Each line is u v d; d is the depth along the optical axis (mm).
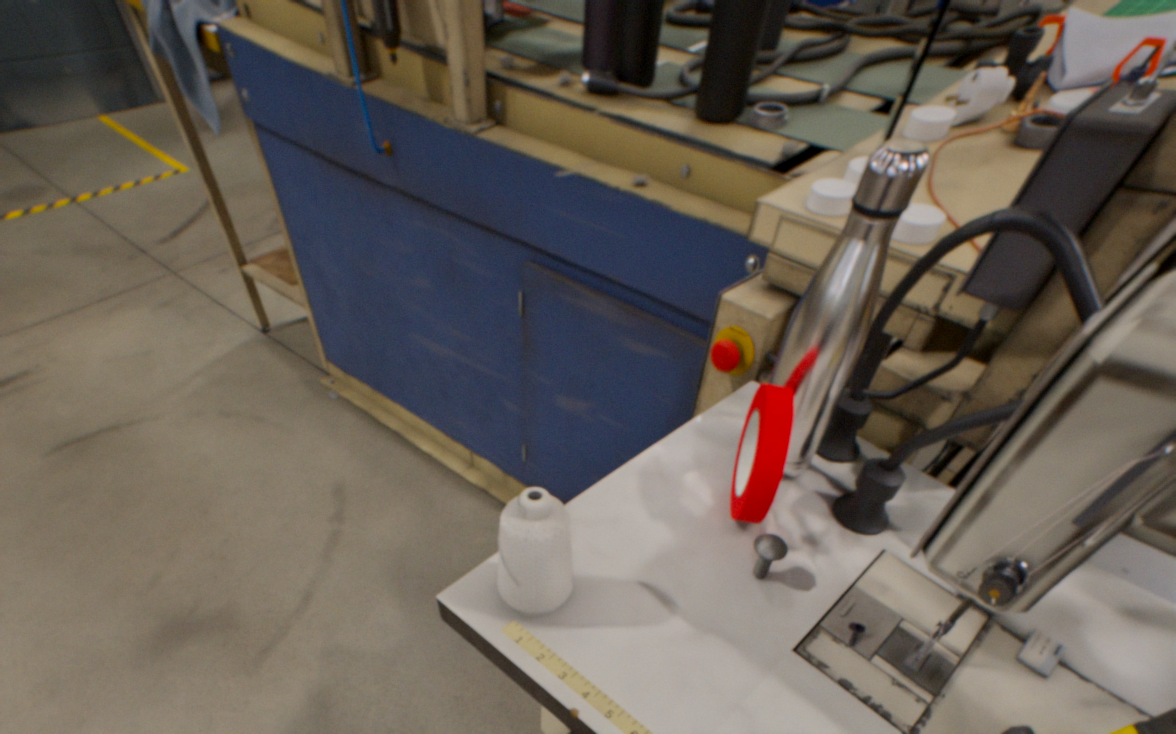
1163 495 290
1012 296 476
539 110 959
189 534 1736
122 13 3373
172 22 1403
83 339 2312
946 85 895
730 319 684
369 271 1496
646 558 548
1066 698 472
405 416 1868
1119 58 721
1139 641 504
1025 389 522
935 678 482
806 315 468
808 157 1021
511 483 1694
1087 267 410
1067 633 509
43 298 2475
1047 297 476
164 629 1563
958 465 1603
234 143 3352
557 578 468
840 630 505
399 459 1875
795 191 634
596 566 543
